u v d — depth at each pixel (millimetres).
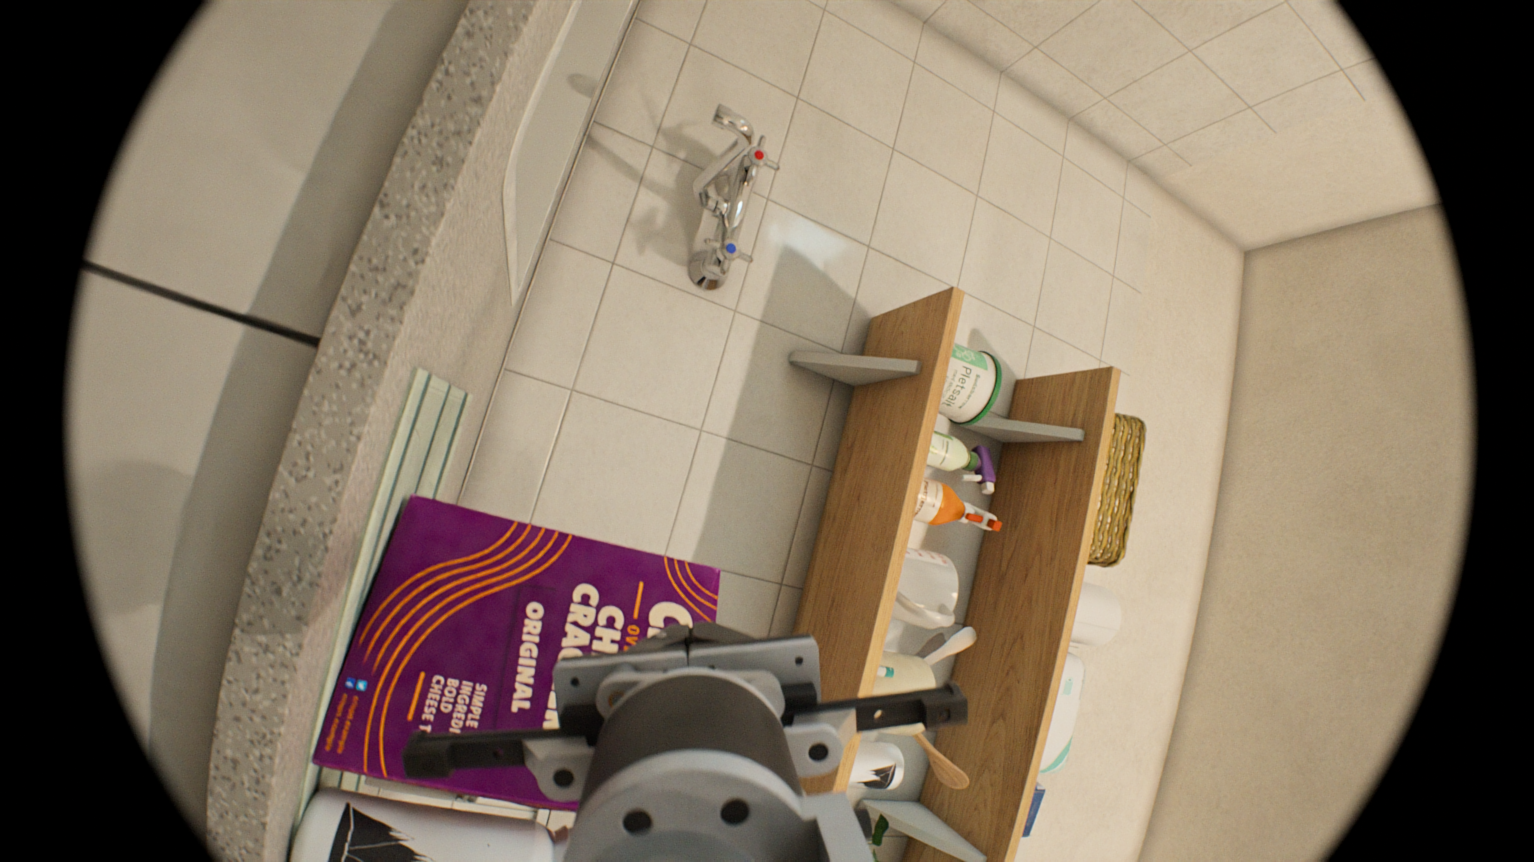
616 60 902
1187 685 1346
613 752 138
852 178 1064
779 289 1003
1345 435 1180
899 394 903
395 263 255
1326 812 965
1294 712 1110
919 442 825
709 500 944
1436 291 1037
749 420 974
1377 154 1026
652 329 922
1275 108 1047
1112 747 1260
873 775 919
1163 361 1360
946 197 1140
